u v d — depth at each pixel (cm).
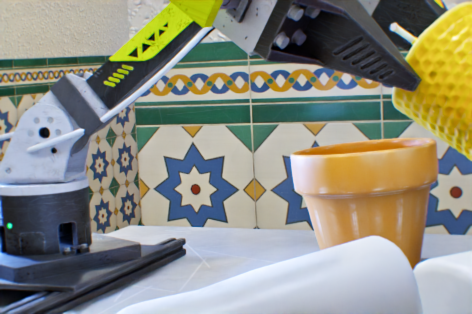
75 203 96.9
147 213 155.0
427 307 73.0
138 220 408.2
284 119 143.6
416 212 91.9
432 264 72.1
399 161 89.0
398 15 48.3
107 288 96.2
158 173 153.3
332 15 42.1
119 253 97.5
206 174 149.9
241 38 42.5
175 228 130.2
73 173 99.9
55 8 353.2
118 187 393.2
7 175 96.4
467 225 134.5
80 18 368.2
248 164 146.8
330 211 91.8
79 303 91.5
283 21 41.0
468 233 134.6
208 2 39.9
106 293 95.9
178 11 91.5
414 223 92.0
